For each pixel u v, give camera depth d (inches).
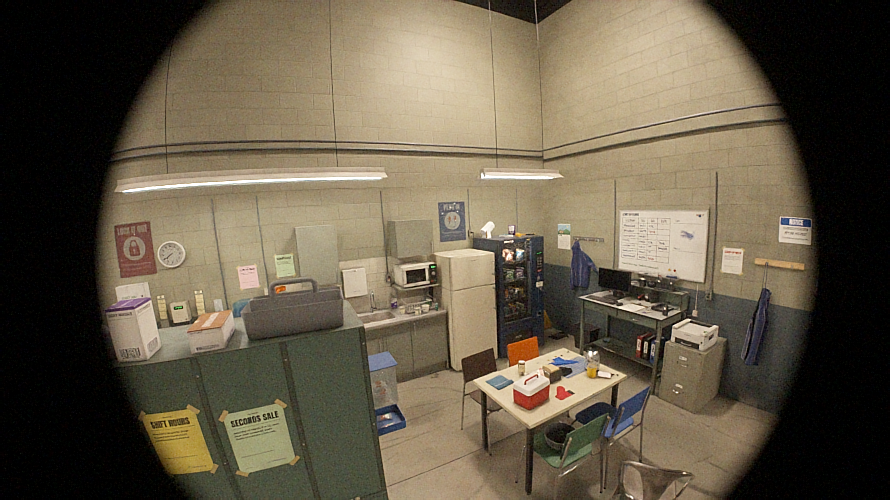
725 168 120.52
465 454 112.06
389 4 157.76
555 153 207.49
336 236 161.54
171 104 119.13
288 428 45.23
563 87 192.95
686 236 139.17
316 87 147.79
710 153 125.06
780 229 104.10
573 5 173.92
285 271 152.02
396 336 159.14
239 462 42.09
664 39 132.21
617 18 151.15
